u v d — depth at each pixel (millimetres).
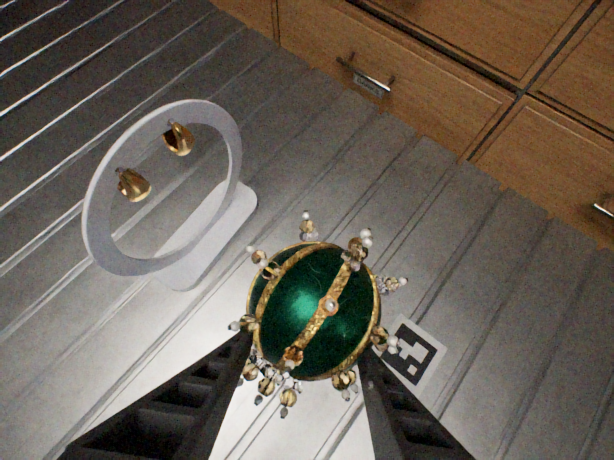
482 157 603
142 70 437
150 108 413
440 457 80
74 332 310
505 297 340
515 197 378
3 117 408
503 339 318
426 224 362
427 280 338
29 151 385
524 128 510
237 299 326
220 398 91
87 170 377
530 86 463
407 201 372
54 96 416
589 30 377
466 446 283
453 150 636
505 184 614
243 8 730
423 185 381
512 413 295
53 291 328
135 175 218
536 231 363
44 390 291
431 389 300
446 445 87
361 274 138
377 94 657
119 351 305
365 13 556
